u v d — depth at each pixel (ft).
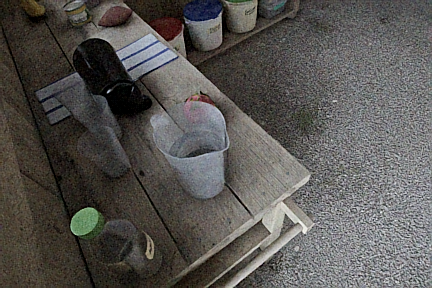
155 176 1.950
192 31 6.468
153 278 1.547
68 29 3.349
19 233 1.027
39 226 1.429
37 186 1.701
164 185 1.898
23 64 3.006
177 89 2.464
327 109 5.611
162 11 6.871
